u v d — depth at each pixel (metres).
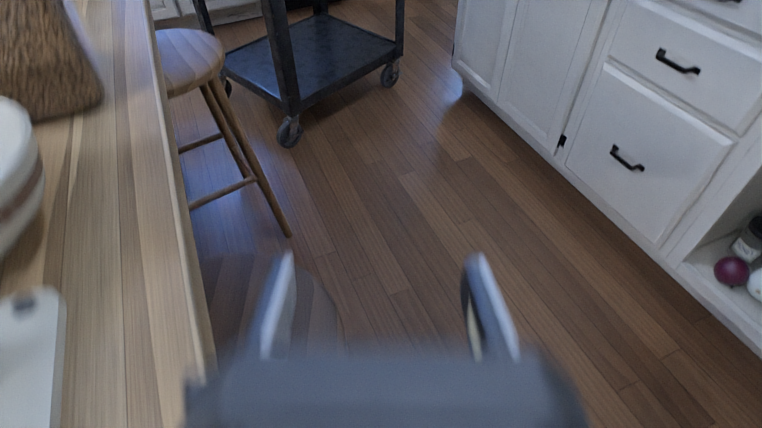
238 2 2.529
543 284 1.345
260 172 1.298
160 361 0.266
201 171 1.749
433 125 1.909
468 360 0.128
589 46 1.261
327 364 0.127
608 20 1.196
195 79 1.006
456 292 1.335
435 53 2.340
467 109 1.983
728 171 1.024
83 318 0.288
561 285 1.341
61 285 0.307
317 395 0.118
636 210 1.280
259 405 0.116
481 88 1.828
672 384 1.130
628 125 1.216
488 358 0.129
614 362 1.173
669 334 1.223
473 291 0.175
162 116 0.445
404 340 1.234
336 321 0.573
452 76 2.178
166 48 1.108
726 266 1.130
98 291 0.302
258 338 0.148
